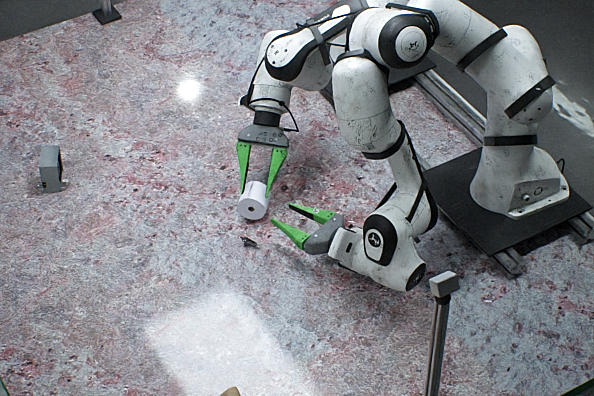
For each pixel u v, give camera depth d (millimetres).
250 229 2814
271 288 2686
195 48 3299
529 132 2667
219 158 2986
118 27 3363
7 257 2745
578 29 4707
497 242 2727
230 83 3193
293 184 2923
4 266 2725
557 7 4809
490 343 2581
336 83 2442
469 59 2497
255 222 2831
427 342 2582
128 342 2574
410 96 3162
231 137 3042
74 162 2971
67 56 3269
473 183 2829
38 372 2516
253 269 2726
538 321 2626
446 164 2909
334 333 2597
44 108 3114
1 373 2513
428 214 2595
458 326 2614
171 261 2741
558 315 2638
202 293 2674
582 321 2627
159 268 2725
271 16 3406
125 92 3163
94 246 2771
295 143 3028
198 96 3154
